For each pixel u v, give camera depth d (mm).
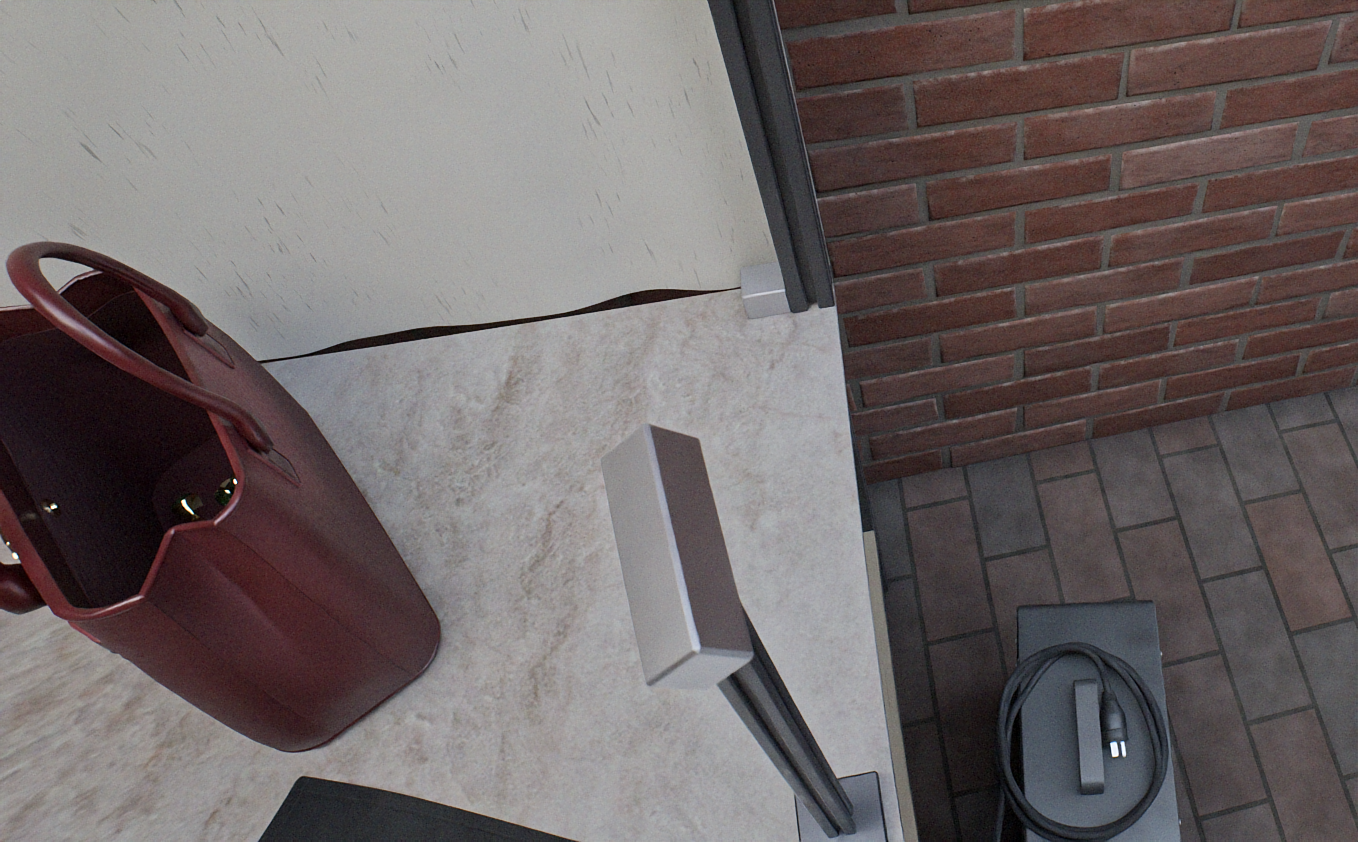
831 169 1137
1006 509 1646
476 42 785
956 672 1490
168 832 728
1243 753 1427
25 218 803
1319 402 1779
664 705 795
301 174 837
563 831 731
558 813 739
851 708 800
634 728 783
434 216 898
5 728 777
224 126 783
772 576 864
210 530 627
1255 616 1549
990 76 1091
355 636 712
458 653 811
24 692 789
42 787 753
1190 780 1404
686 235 981
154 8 698
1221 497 1667
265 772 746
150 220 822
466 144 848
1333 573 1592
